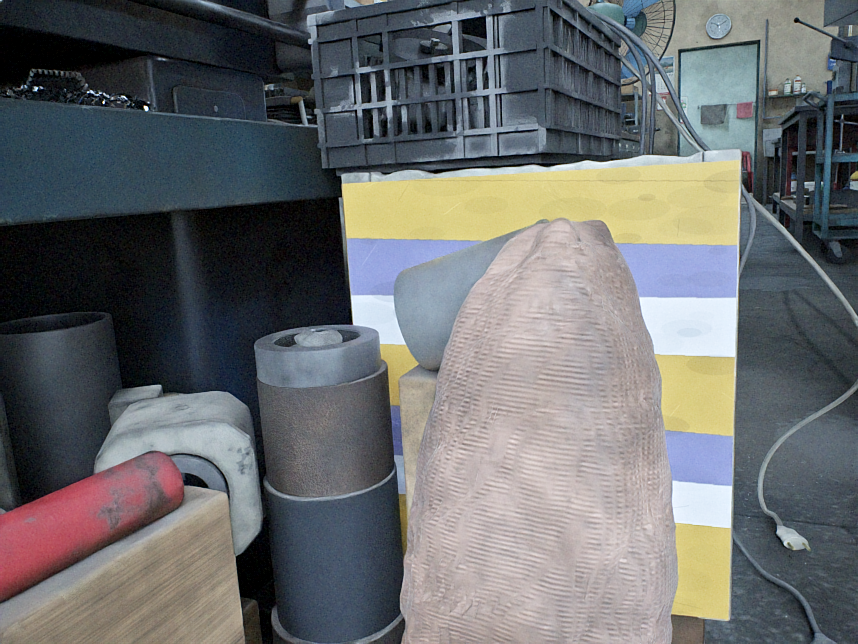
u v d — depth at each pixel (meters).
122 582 0.368
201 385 0.779
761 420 1.500
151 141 0.560
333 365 0.568
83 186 0.502
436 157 0.707
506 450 0.416
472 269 0.504
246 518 0.591
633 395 0.401
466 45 0.779
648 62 0.935
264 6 1.034
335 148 0.753
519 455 0.410
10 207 0.452
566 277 0.402
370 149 0.736
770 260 3.939
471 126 0.734
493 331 0.422
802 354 1.992
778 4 8.834
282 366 0.569
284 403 0.577
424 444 0.463
